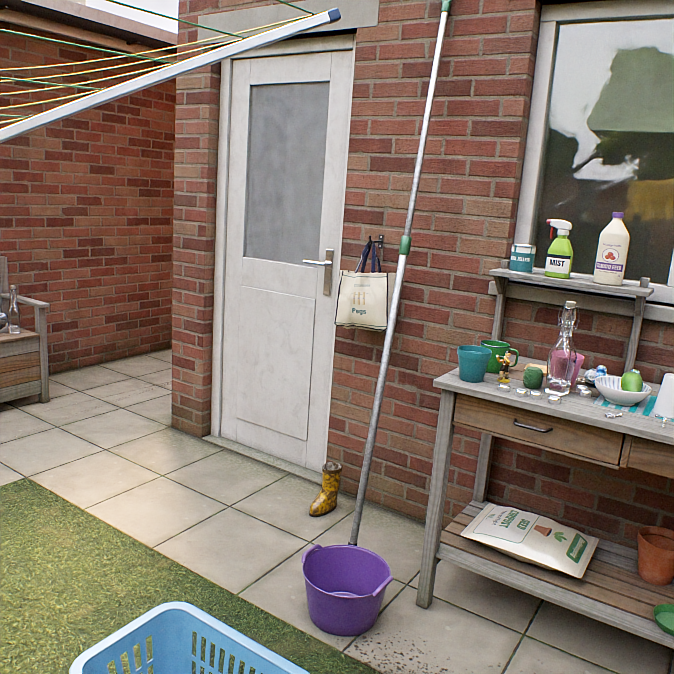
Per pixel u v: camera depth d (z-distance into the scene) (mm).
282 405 3179
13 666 1724
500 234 2325
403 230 2550
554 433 1791
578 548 2047
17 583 2092
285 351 3112
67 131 4107
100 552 2318
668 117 2109
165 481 2923
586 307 2156
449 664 1874
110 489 2803
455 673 1837
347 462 2896
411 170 2488
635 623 1769
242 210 3139
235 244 3201
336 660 1862
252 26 2816
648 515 2172
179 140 3192
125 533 2460
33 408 3698
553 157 3581
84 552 2309
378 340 2699
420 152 2316
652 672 1874
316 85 3371
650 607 1847
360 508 2423
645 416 1728
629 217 3402
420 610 2123
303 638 1948
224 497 2816
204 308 3279
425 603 2123
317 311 2971
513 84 2210
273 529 2578
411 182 2497
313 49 2737
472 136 2326
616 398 1790
